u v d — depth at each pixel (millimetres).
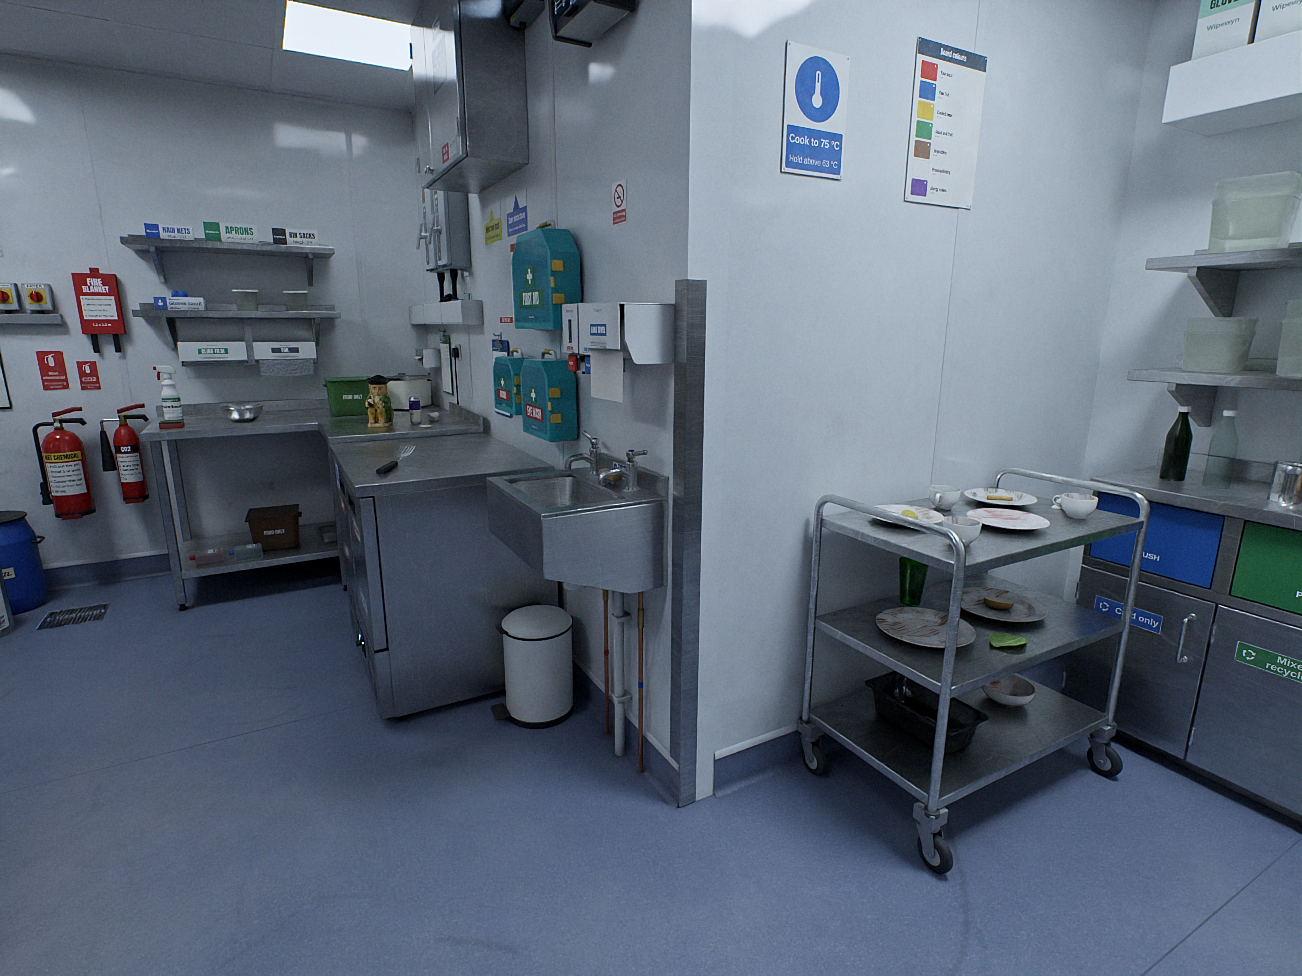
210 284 3714
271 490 4063
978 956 1538
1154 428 2477
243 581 3775
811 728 2116
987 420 2353
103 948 1553
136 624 3231
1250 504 1919
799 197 1780
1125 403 2551
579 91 2068
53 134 3291
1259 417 2211
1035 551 1734
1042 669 2826
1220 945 1567
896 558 2265
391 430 3153
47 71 3237
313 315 3720
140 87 3411
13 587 3300
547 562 1726
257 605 3453
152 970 1500
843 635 1972
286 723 2431
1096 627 2014
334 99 3789
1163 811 1999
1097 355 2601
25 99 3220
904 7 1822
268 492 4057
